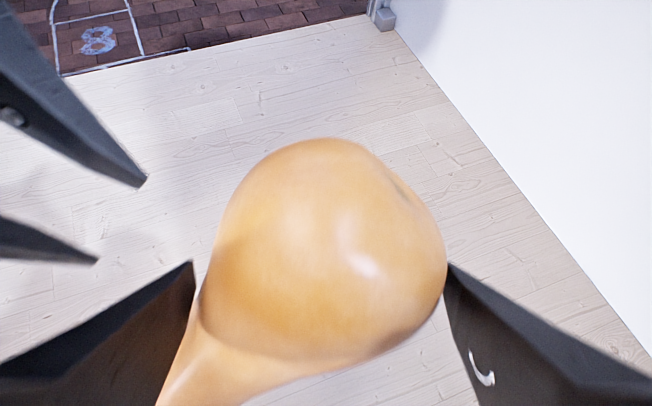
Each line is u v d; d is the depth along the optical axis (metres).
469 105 0.604
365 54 0.698
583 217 0.473
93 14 2.112
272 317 0.097
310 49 0.700
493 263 0.498
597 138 0.426
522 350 0.084
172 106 0.618
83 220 0.510
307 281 0.091
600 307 0.473
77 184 0.538
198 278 0.475
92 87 0.633
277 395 0.412
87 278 0.470
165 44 2.005
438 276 0.106
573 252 0.502
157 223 0.511
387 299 0.093
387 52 0.703
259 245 0.095
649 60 0.357
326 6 2.222
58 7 2.133
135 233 0.503
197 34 2.055
